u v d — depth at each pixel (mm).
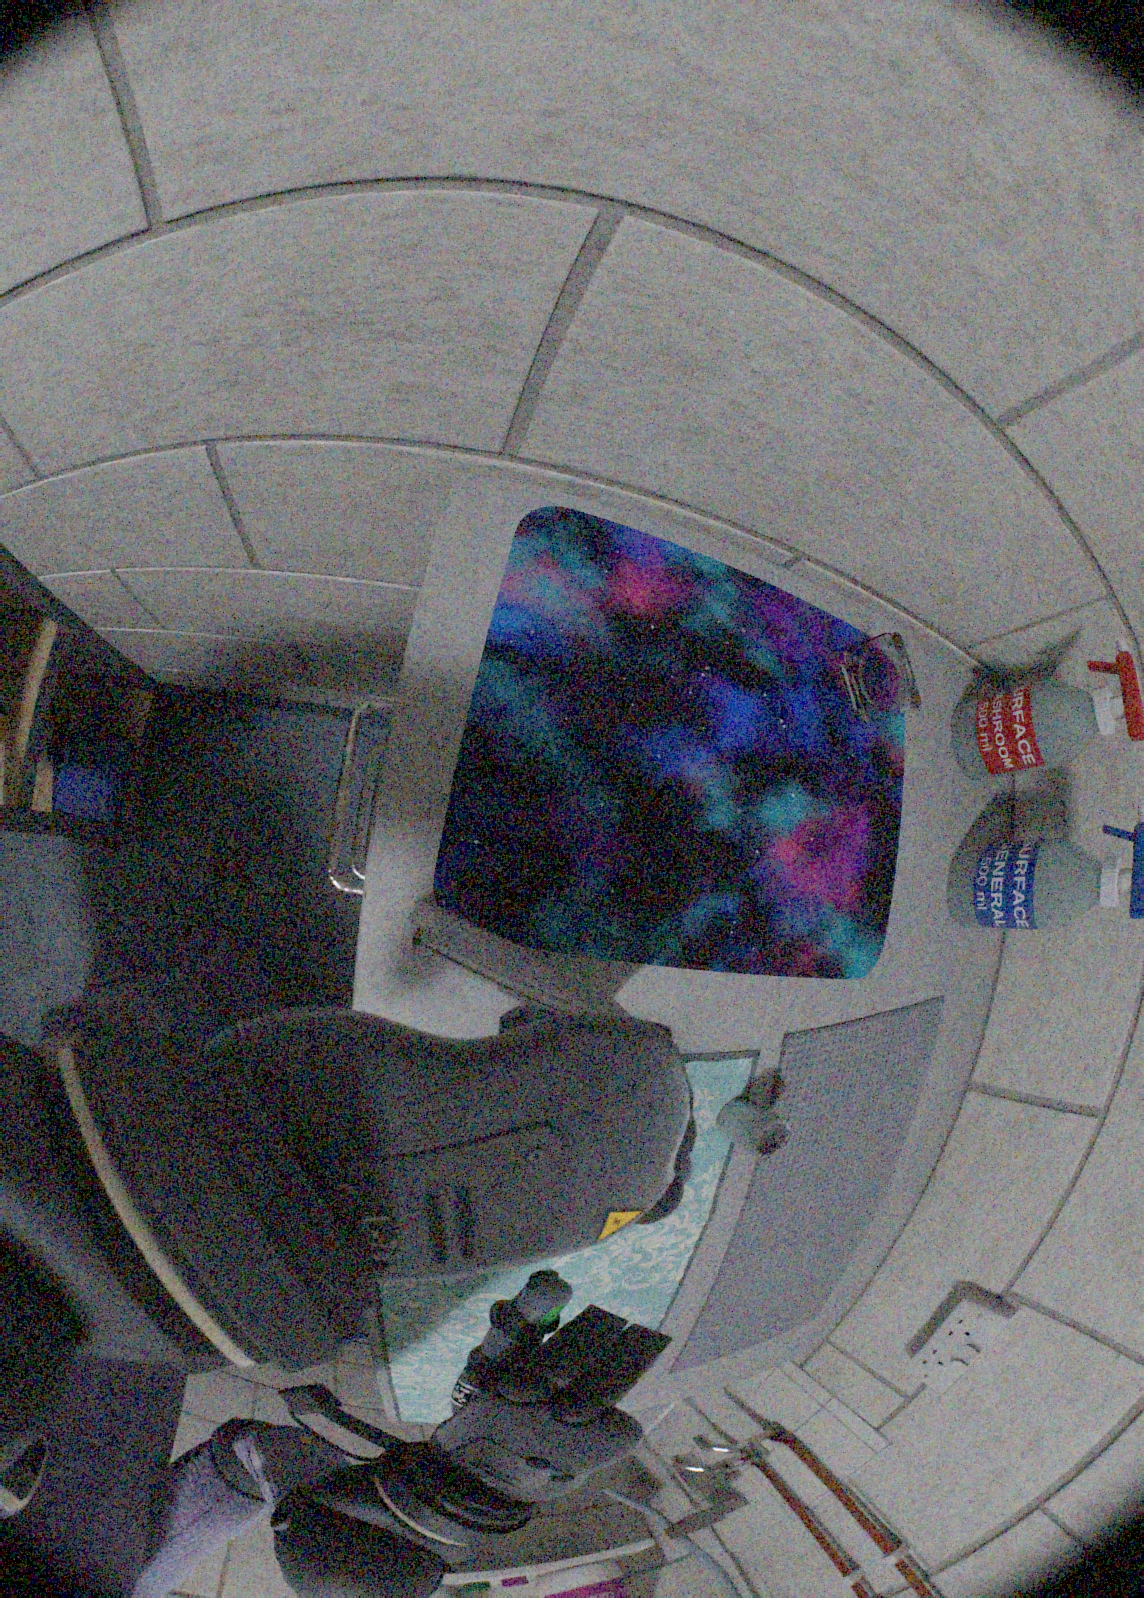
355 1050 71
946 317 93
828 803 349
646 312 172
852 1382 213
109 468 250
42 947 871
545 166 74
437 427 283
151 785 1016
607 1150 83
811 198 61
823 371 178
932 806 381
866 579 367
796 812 341
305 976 1075
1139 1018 173
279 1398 409
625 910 308
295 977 1069
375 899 278
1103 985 239
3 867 844
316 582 514
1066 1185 166
